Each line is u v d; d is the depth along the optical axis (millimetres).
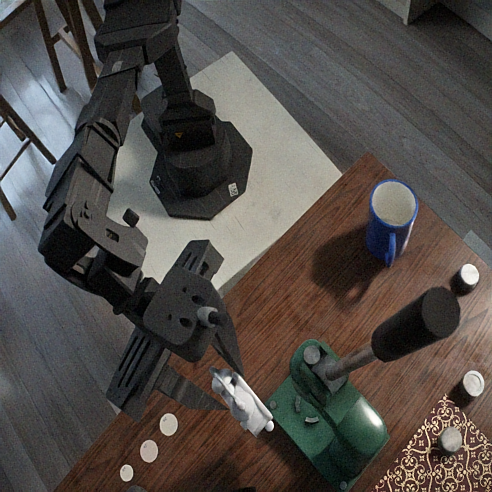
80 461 670
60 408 1575
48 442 1533
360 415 551
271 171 945
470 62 2204
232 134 961
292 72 2111
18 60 2135
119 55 469
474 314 779
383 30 2239
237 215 910
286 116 993
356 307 772
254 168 946
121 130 419
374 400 727
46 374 1611
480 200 1934
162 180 919
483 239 1875
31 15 2264
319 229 814
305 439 681
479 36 2278
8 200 1843
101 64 2112
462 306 782
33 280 1727
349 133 2006
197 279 339
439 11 2323
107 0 501
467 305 783
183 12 2243
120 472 670
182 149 857
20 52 2157
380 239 748
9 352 1627
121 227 374
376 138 2005
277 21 2229
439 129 2044
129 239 378
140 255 385
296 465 690
